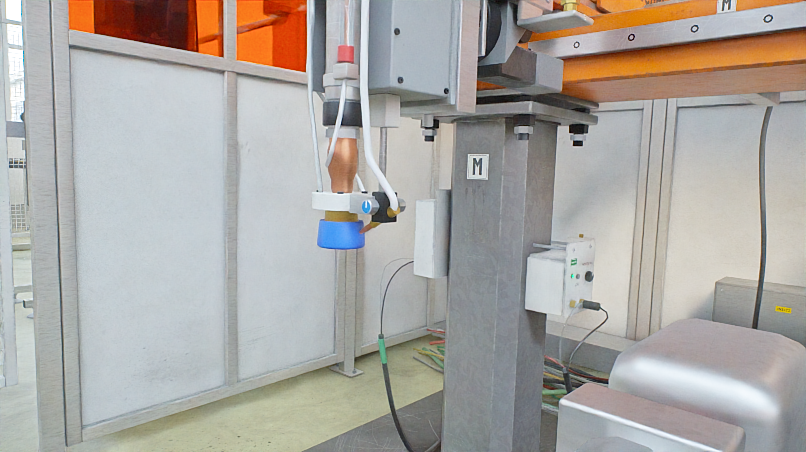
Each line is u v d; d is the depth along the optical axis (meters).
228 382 2.025
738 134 2.386
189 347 1.918
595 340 2.652
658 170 2.601
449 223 1.443
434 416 2.012
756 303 1.794
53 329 1.586
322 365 2.354
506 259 1.301
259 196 2.069
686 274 2.561
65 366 1.618
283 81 2.093
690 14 0.948
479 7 0.724
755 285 2.180
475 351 1.361
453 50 0.699
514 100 1.204
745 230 2.389
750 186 2.367
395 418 1.532
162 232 1.811
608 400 0.172
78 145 1.606
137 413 1.792
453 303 1.399
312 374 2.435
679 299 2.587
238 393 2.062
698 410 0.187
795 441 0.195
